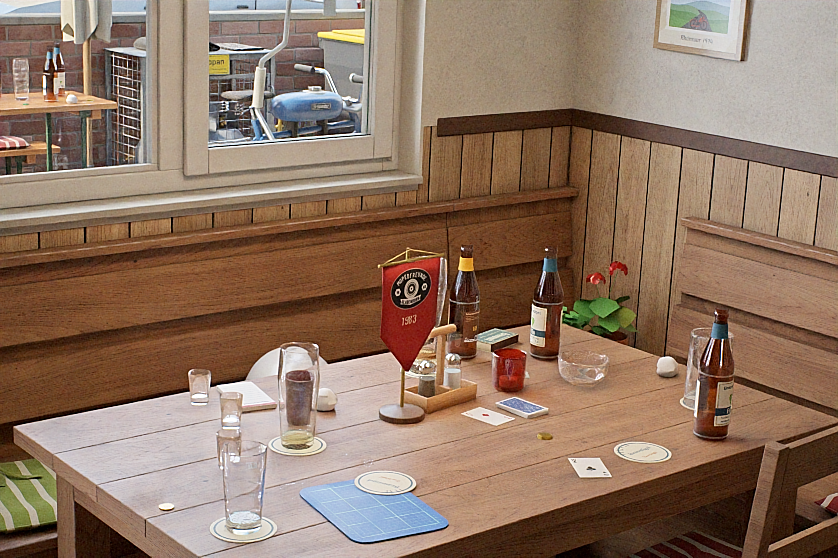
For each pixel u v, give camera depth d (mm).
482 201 4040
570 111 4243
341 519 2373
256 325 3648
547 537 2539
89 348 3380
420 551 2280
